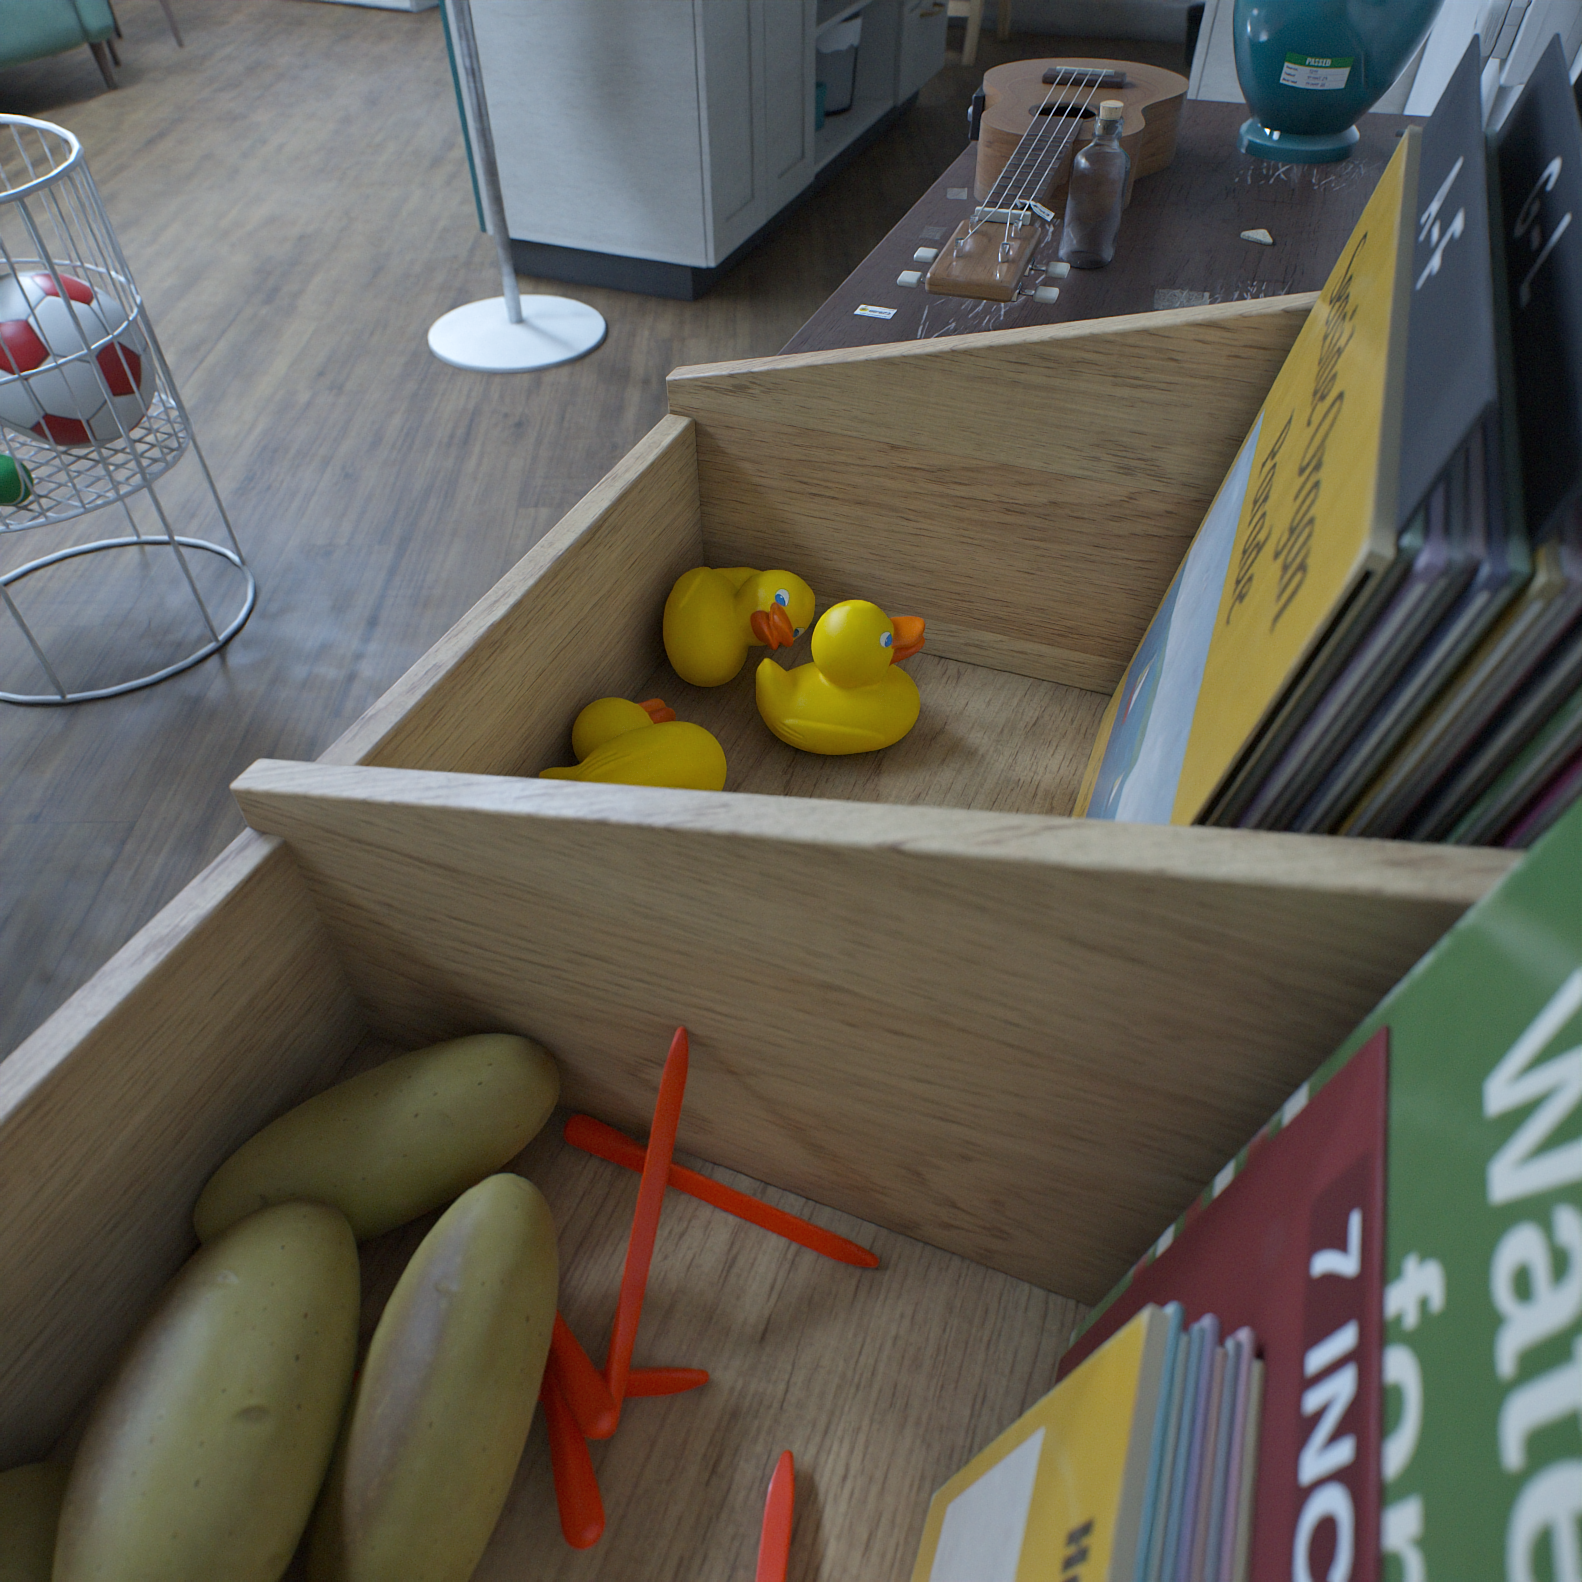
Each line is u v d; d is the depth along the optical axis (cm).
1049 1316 43.6
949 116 373.6
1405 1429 19.5
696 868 35.3
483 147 230.1
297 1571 38.2
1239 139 105.3
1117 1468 24.1
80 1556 31.5
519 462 216.2
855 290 83.5
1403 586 24.9
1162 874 28.4
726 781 64.4
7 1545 34.1
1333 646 26.2
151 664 172.8
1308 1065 30.9
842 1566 38.1
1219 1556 22.7
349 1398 37.1
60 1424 40.8
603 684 65.1
